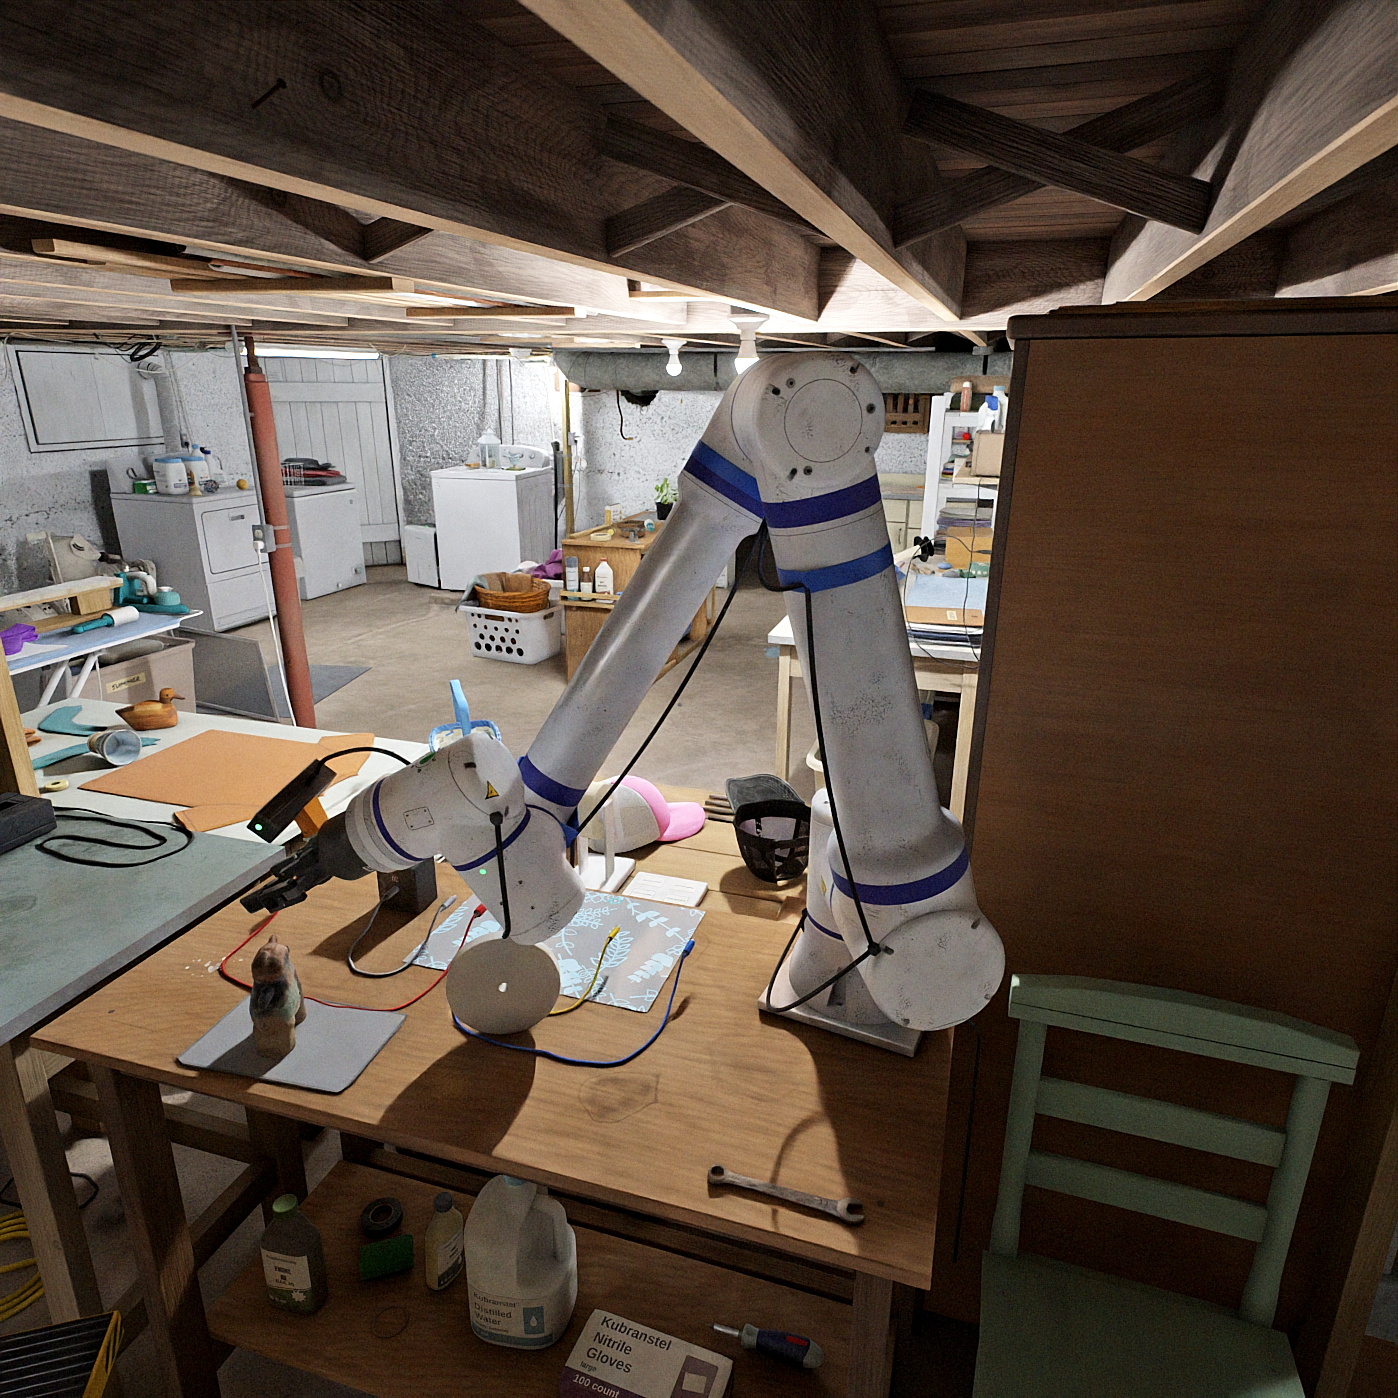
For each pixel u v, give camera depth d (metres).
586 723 1.095
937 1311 1.760
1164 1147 1.518
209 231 1.202
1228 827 1.335
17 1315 1.836
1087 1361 1.293
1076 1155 1.570
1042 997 1.302
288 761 2.318
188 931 1.517
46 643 2.948
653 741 4.655
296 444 8.188
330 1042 1.263
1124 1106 1.326
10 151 0.969
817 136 0.775
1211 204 1.089
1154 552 1.254
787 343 5.884
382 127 0.883
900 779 0.998
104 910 1.576
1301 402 1.156
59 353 6.266
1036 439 1.255
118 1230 2.008
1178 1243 1.563
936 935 1.037
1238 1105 1.458
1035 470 1.267
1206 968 1.407
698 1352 1.467
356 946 1.478
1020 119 1.369
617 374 6.149
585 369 6.202
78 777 2.233
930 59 1.110
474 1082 1.197
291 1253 1.551
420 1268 1.673
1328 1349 1.393
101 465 6.646
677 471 7.822
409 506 8.687
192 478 6.235
